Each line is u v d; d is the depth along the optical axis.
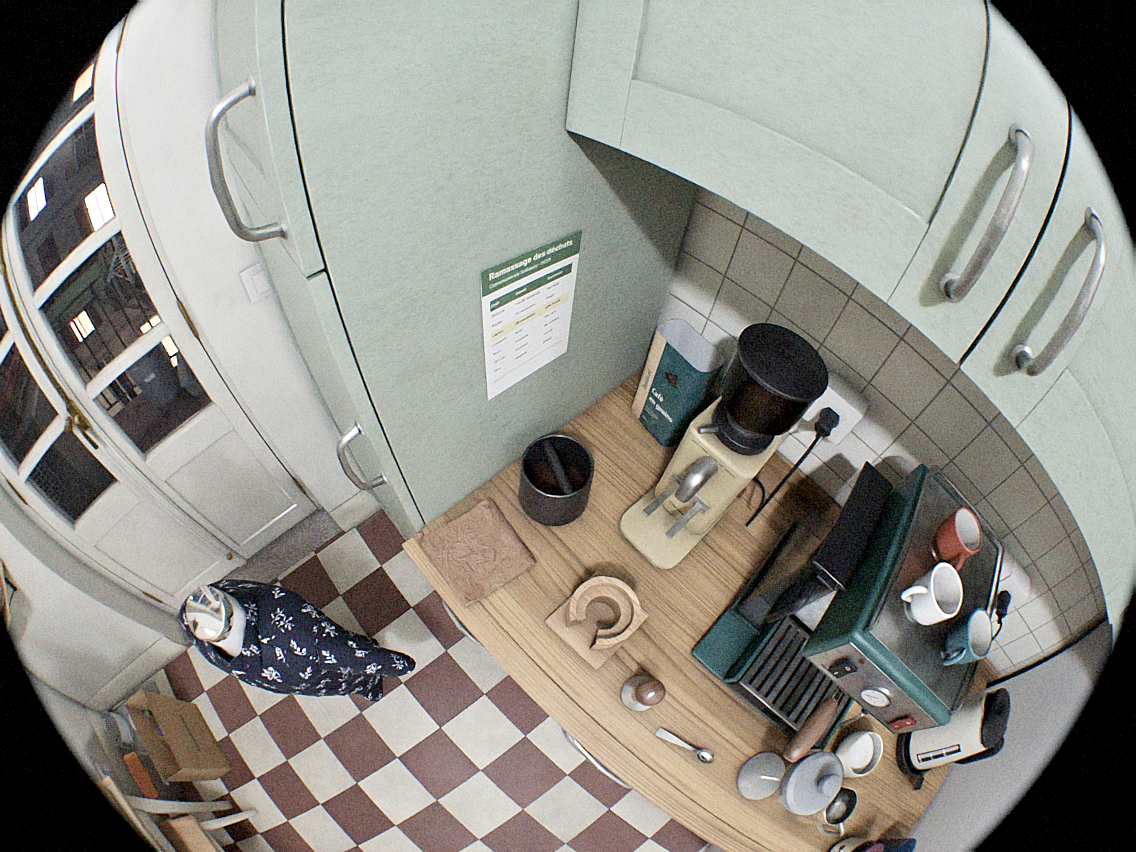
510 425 0.697
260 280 0.750
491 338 0.517
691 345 0.754
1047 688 0.262
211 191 0.549
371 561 1.508
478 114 0.300
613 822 1.007
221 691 1.064
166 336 0.737
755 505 0.779
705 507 0.641
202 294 0.666
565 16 0.267
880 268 0.235
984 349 0.193
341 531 1.561
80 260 0.420
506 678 1.314
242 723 1.012
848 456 0.676
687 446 0.610
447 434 0.584
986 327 0.189
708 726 0.536
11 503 0.336
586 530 0.727
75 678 0.537
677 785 0.476
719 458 0.569
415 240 0.349
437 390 0.509
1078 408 0.131
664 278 0.751
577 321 0.638
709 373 0.677
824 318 0.591
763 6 0.176
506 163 0.358
